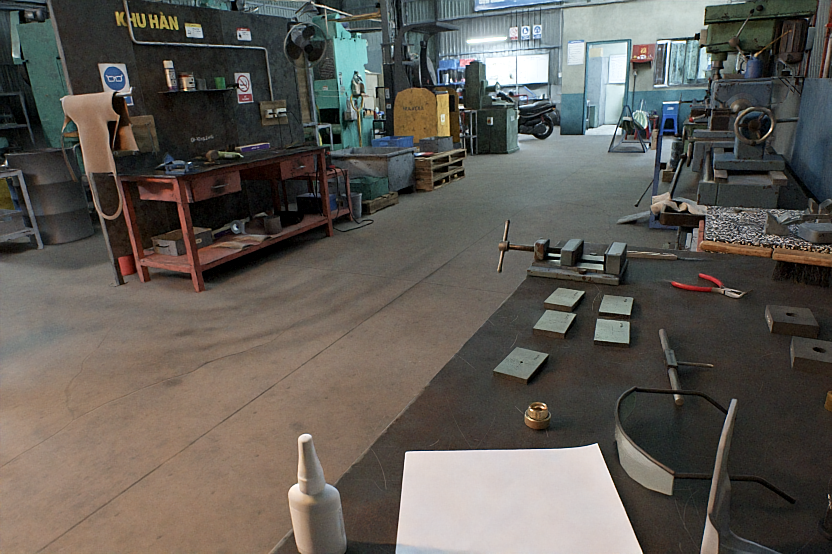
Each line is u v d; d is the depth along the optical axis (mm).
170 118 4057
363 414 2149
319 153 4599
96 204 3448
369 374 2451
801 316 811
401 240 4596
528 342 824
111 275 4093
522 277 3565
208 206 4475
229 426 2116
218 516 1656
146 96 3859
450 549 460
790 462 537
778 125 4387
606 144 10552
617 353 775
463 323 2924
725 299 938
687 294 969
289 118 5220
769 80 2569
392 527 488
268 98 4940
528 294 1010
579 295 966
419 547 464
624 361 752
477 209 5587
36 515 1690
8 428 2170
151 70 3869
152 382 2481
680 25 10960
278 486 1774
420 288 3470
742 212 1533
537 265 1113
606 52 14428
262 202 5029
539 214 5234
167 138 4054
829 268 961
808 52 3231
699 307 912
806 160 2191
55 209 5090
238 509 1681
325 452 1932
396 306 3204
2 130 10194
